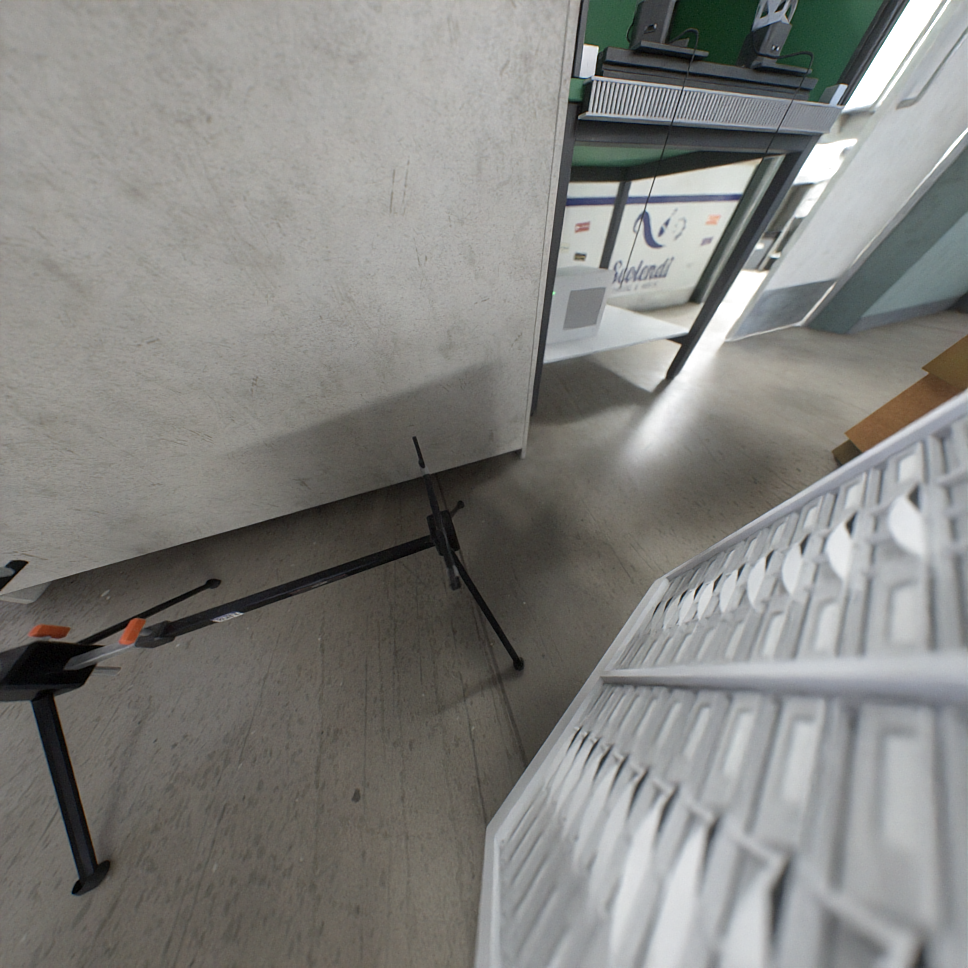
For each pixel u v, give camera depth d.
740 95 0.581
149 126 0.265
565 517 0.749
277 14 0.249
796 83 0.635
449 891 0.335
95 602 0.618
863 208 1.324
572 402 1.217
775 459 0.894
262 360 0.442
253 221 0.333
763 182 1.864
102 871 0.348
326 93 0.287
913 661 0.111
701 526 0.712
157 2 0.227
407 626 0.559
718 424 1.052
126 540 0.594
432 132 0.333
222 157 0.292
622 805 0.194
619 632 0.537
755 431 1.010
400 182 0.354
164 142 0.274
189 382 0.428
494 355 0.596
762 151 0.742
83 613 0.601
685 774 0.173
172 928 0.323
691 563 0.481
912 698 0.112
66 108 0.245
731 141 0.671
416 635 0.546
